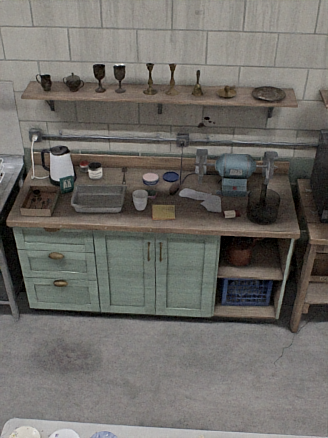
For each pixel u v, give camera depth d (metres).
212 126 3.455
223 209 3.305
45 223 3.205
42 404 3.272
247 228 3.162
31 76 3.320
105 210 3.259
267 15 2.999
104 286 3.561
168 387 3.370
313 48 3.095
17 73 3.314
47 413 3.225
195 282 3.494
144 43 3.145
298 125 3.408
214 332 3.714
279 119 3.391
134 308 3.675
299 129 3.426
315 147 3.497
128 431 2.331
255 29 3.053
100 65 3.157
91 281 3.541
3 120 3.520
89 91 3.210
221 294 3.790
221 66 3.203
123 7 3.025
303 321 3.791
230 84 3.268
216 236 3.234
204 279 3.461
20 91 3.390
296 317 3.610
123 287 3.567
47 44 3.187
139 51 3.177
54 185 3.503
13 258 4.000
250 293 3.774
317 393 3.334
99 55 3.208
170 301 3.620
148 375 3.439
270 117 3.376
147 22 3.069
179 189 3.470
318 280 3.653
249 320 3.776
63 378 3.419
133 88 3.242
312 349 3.599
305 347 3.613
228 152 3.563
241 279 3.590
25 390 3.349
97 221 3.211
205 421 3.186
